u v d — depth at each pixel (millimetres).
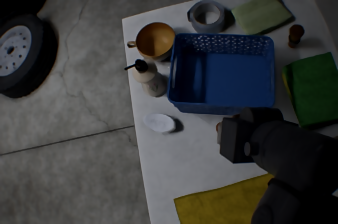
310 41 809
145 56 825
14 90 1871
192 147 801
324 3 360
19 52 1873
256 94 796
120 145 1773
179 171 791
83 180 1763
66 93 1942
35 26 1888
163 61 881
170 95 750
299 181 282
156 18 926
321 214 290
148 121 812
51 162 1837
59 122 1897
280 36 831
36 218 1760
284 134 339
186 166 791
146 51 881
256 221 307
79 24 2076
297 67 755
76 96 1919
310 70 745
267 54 790
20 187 1840
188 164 792
